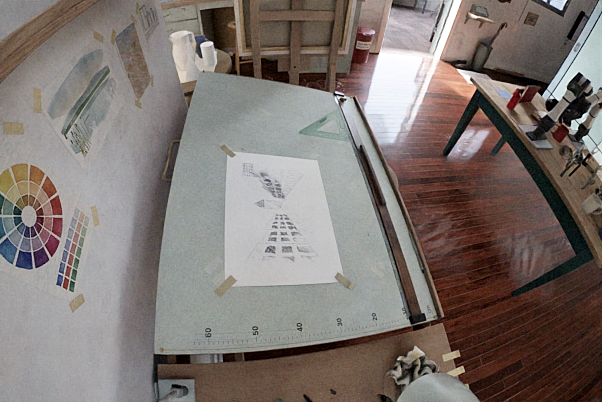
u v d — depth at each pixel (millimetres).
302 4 1144
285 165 823
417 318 647
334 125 1046
